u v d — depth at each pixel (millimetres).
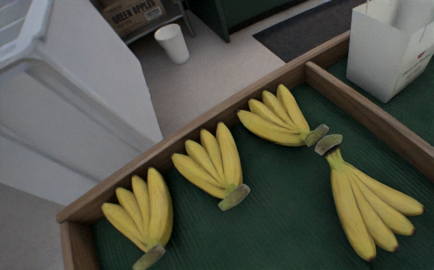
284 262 310
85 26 769
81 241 320
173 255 326
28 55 423
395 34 332
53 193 773
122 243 341
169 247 334
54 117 586
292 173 389
